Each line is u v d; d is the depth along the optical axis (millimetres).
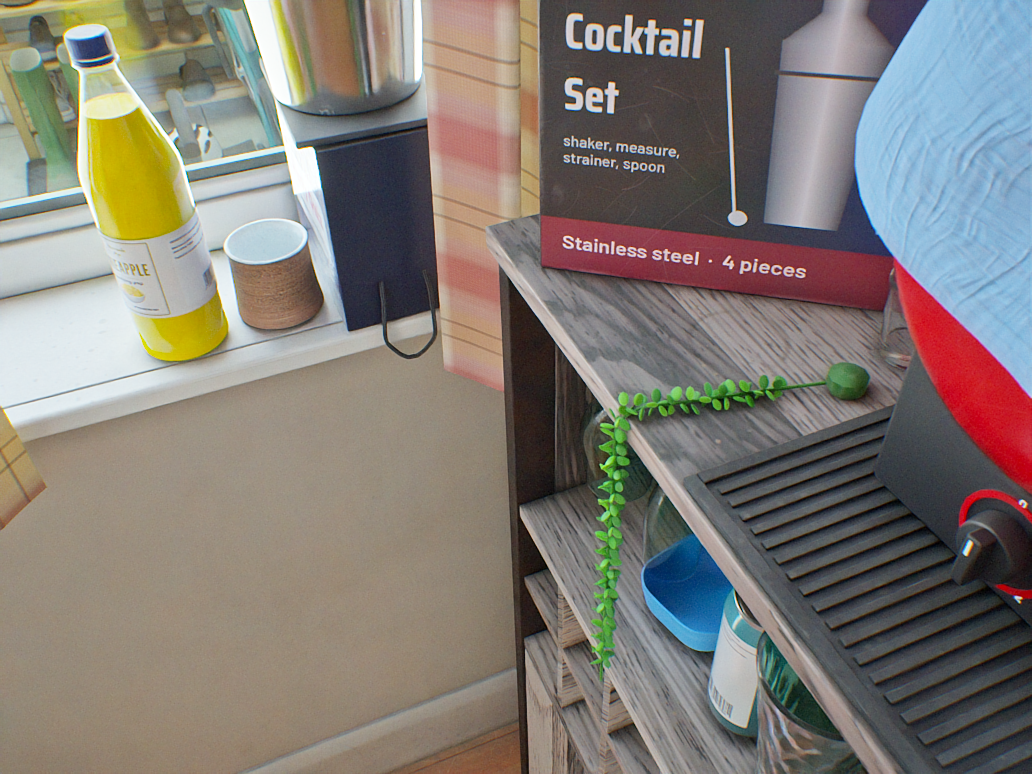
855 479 547
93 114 766
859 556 508
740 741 772
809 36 565
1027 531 442
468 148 788
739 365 634
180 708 1227
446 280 897
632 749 895
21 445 832
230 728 1294
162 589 1084
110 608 1071
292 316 930
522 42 789
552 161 665
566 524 947
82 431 914
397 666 1358
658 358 642
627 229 684
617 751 894
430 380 1046
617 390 619
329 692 1332
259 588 1146
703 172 639
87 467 941
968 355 395
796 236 652
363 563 1191
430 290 930
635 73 608
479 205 818
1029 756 422
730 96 601
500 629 1402
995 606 480
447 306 918
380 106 837
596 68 613
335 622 1242
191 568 1081
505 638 1422
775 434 584
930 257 378
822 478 551
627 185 661
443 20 728
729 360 638
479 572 1296
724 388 597
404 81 842
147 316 866
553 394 888
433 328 951
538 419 901
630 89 616
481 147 779
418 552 1220
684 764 759
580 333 665
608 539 677
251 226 939
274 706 1302
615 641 845
